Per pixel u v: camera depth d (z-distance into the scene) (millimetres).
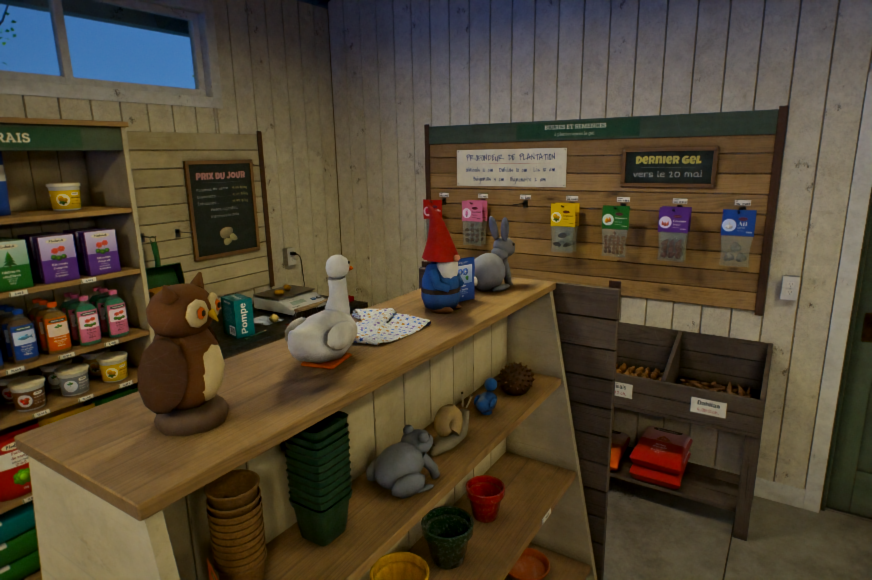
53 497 801
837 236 2574
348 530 1049
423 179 3727
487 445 1346
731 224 2655
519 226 3400
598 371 1697
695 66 2742
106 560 744
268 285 3698
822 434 2765
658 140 2882
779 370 2816
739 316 2864
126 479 694
